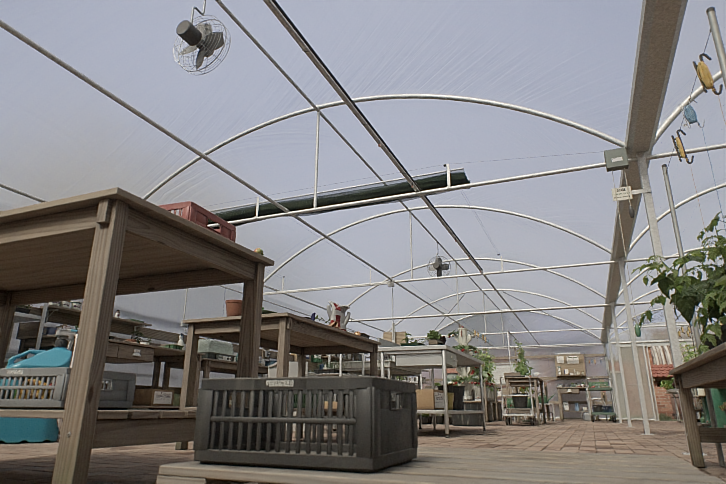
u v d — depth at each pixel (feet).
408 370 21.343
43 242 5.979
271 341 13.960
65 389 4.943
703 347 6.417
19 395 5.142
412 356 17.042
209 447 3.482
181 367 21.483
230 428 3.452
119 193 4.618
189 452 9.886
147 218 5.081
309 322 11.003
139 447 10.979
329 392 3.263
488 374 40.904
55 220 5.026
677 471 3.304
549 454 4.568
